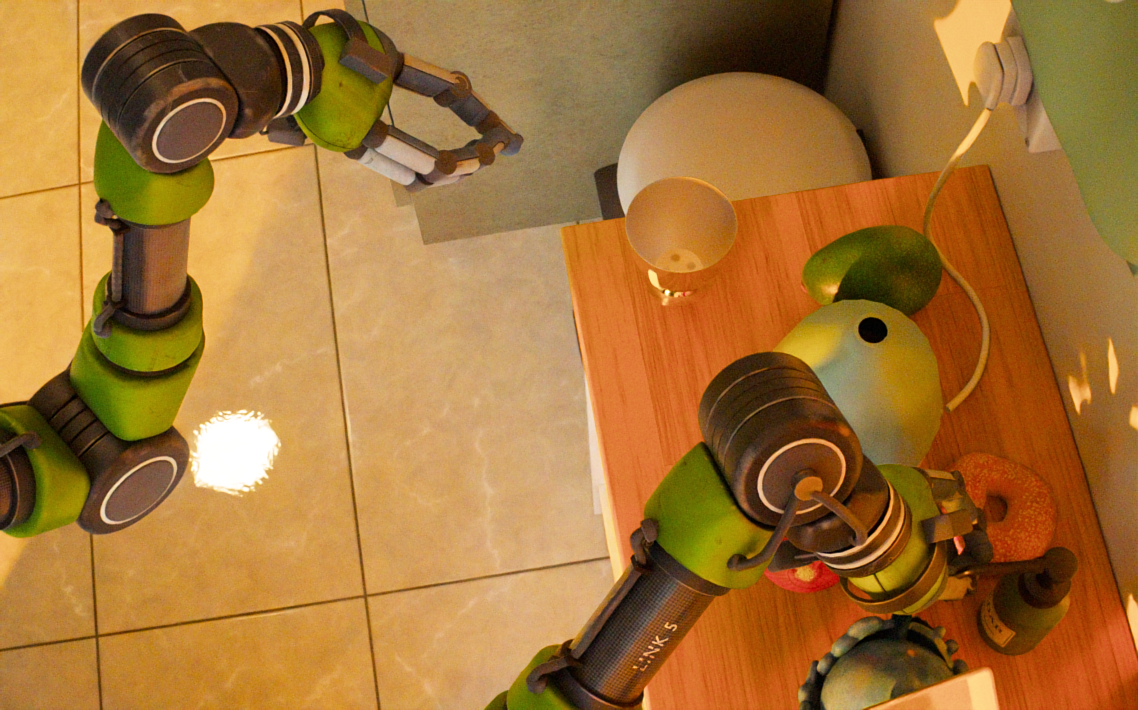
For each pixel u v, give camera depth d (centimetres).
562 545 177.1
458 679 171.4
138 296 104.1
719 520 84.3
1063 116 82.6
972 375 115.2
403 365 187.0
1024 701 105.2
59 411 113.2
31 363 189.3
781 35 164.1
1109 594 107.9
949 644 99.3
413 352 187.6
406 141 100.9
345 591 176.0
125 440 112.1
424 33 154.8
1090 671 105.8
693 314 118.2
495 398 184.7
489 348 187.4
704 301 118.6
